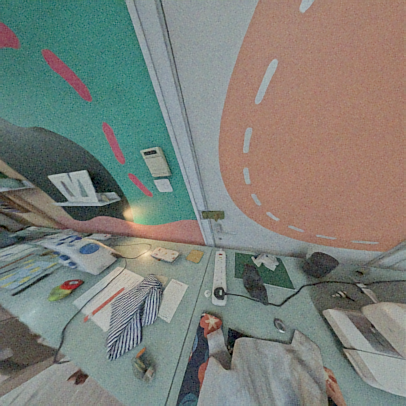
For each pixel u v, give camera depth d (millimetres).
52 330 407
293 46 214
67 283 537
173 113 320
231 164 389
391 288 409
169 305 439
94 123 411
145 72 287
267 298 398
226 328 360
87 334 385
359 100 236
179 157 397
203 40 235
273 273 511
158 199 602
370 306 246
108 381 291
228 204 509
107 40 267
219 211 539
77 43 283
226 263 595
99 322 413
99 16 246
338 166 318
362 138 271
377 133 260
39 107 424
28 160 663
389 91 220
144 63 277
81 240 578
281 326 350
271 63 233
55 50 303
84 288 551
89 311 451
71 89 356
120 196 671
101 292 521
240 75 254
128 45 264
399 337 203
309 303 396
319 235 496
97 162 535
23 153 632
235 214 539
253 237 619
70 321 427
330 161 315
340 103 245
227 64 248
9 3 267
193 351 307
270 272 517
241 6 201
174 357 316
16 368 341
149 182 537
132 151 448
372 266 521
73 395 573
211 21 218
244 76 253
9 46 322
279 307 395
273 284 466
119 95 334
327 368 272
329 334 323
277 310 387
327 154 307
